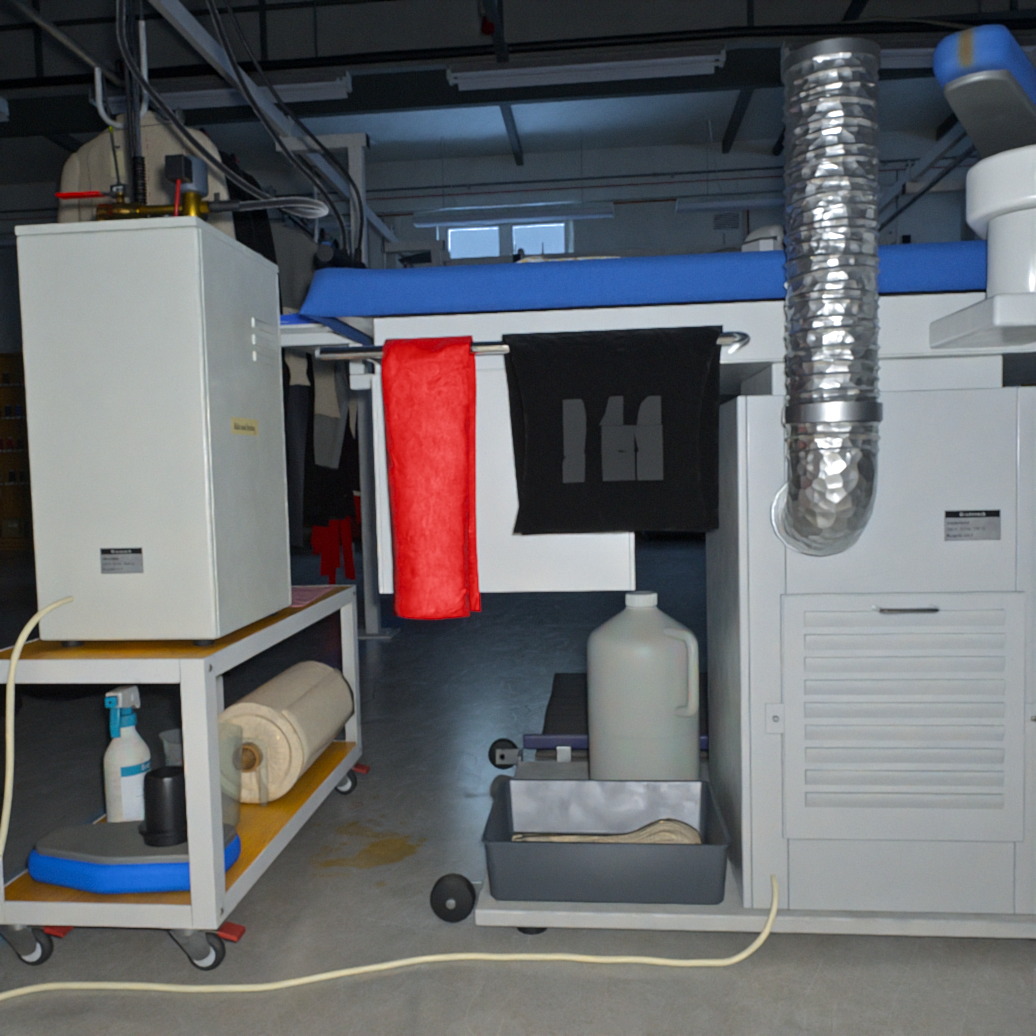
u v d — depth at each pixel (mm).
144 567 1212
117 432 1204
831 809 1197
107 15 8142
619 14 7715
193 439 1195
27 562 7083
